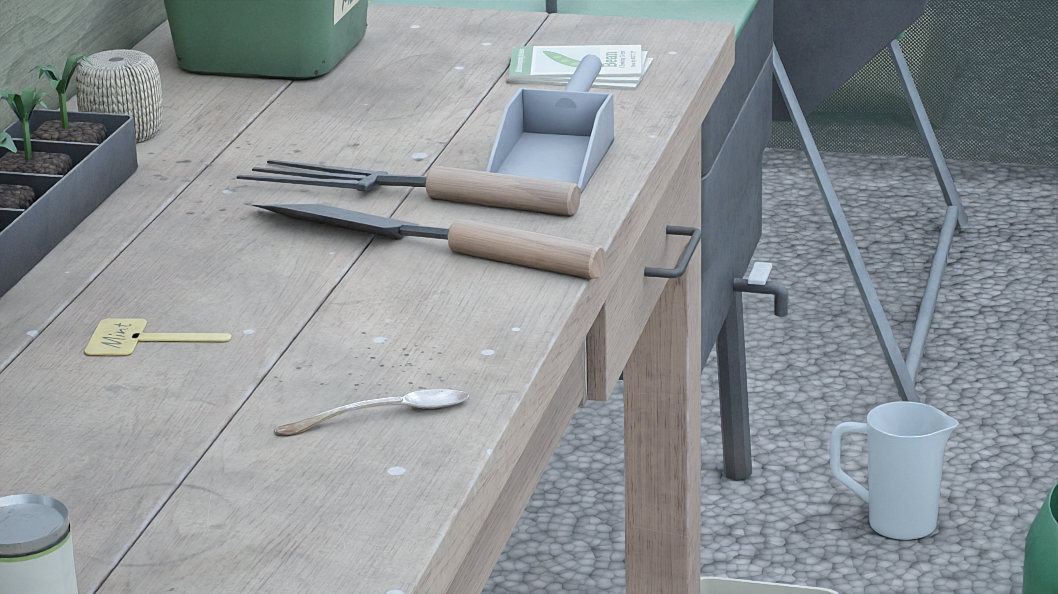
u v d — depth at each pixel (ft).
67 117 7.178
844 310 13.292
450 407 5.867
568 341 6.344
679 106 7.689
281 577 5.179
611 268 6.785
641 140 7.431
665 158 7.412
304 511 5.431
